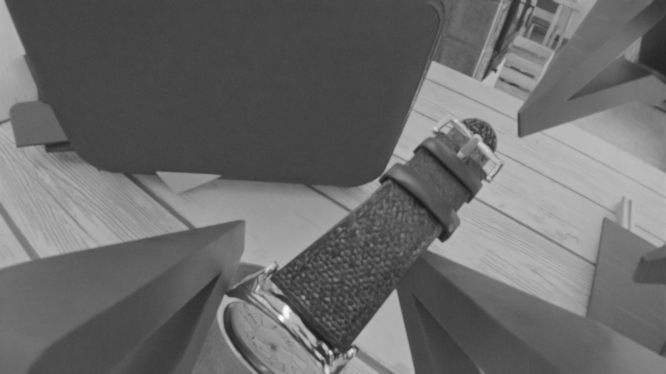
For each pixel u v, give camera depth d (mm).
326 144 378
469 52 1751
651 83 122
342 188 476
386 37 282
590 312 355
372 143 379
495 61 2004
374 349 330
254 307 86
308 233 416
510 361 51
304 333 83
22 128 389
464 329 65
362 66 303
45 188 402
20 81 470
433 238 88
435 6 266
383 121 355
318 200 455
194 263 70
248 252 386
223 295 94
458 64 1818
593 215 513
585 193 548
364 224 87
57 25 253
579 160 616
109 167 393
